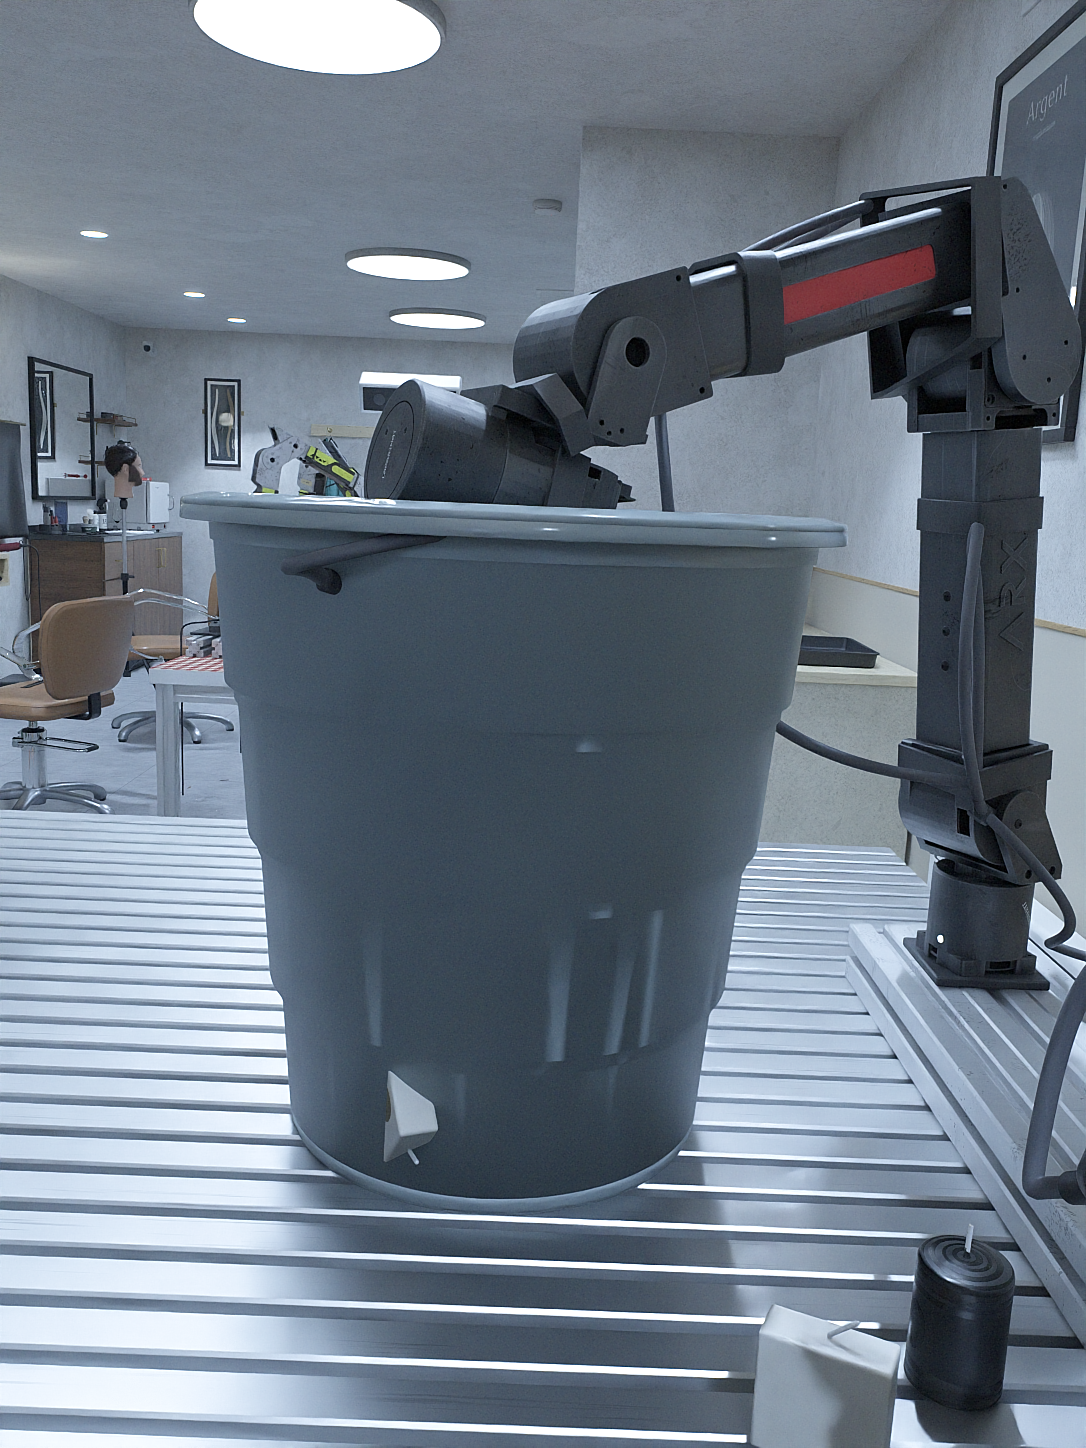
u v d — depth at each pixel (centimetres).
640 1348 46.6
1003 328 62.7
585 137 359.3
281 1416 42.3
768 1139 62.5
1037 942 177.9
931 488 69.6
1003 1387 45.5
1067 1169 54.5
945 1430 43.0
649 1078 56.0
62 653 398.7
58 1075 66.0
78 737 570.5
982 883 73.1
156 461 875.4
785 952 89.3
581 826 49.3
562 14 278.0
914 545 271.5
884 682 256.5
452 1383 44.3
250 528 49.8
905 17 271.3
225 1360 45.3
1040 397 64.7
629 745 48.9
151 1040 70.6
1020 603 69.0
